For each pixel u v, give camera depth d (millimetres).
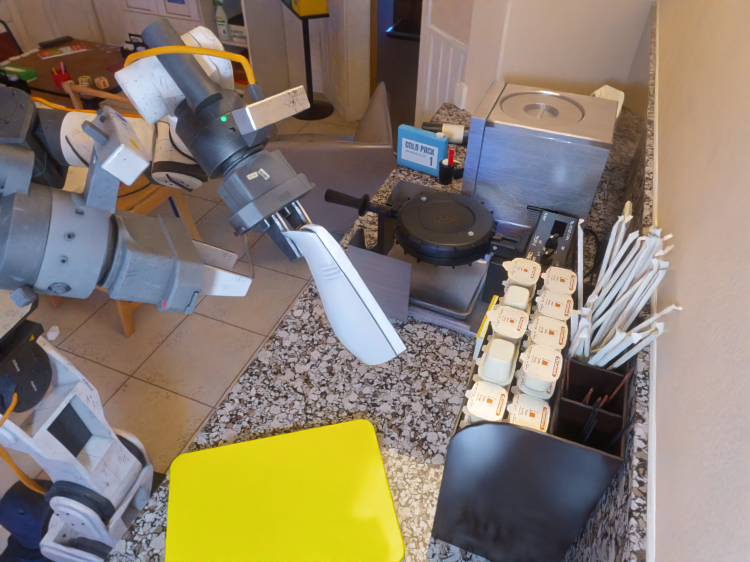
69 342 2299
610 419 601
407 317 1159
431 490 884
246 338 2331
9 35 2998
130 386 2132
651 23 1641
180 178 835
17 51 3040
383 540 781
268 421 977
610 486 600
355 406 1005
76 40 2984
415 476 902
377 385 1042
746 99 562
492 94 1248
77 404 1081
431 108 2689
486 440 615
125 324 2279
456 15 2281
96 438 1153
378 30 5534
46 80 2555
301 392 1027
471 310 1127
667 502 469
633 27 1864
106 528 1168
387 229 1209
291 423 975
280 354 1097
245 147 613
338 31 3649
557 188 1184
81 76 2598
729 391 406
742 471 352
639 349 602
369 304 624
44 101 880
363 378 1054
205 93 570
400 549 772
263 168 630
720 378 429
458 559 803
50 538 1367
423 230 1087
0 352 897
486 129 1161
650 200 896
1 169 388
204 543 774
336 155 2173
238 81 4006
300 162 2186
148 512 849
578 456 570
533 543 721
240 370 2201
